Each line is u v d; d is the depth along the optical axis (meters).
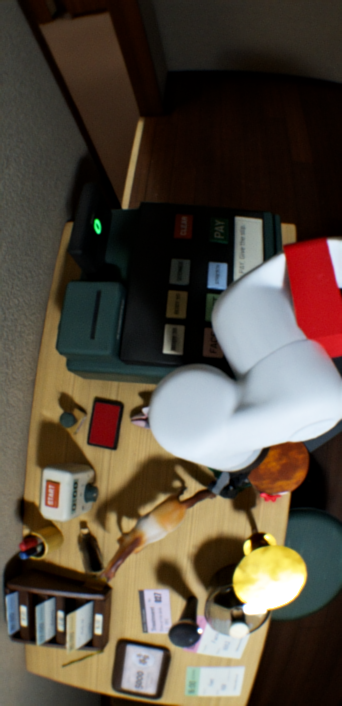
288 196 1.657
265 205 1.661
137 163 1.825
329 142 1.710
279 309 0.286
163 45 1.718
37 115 0.652
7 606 0.542
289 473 0.494
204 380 0.287
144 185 1.781
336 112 1.761
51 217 0.797
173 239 0.661
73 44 2.311
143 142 1.860
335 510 1.307
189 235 0.656
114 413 0.725
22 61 0.539
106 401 0.737
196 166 1.768
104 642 0.585
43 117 0.678
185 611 0.546
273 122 1.787
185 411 0.283
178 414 0.285
